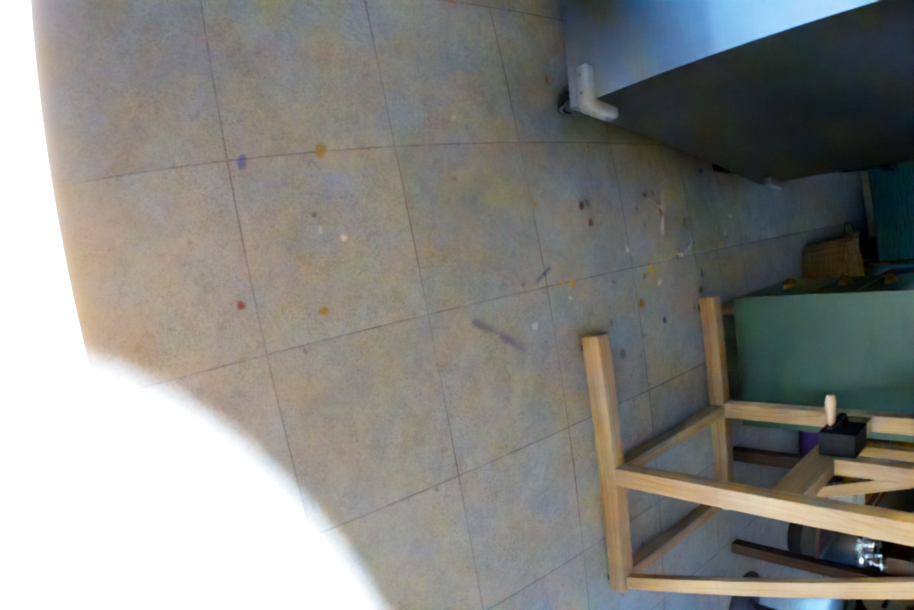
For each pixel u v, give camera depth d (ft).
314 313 3.282
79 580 0.399
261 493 3.158
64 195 2.532
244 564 3.115
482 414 3.952
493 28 3.888
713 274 5.513
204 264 2.937
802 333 4.818
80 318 2.616
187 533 2.942
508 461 4.098
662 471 4.152
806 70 2.816
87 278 2.623
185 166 2.846
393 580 3.636
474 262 3.864
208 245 2.942
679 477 3.973
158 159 2.768
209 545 3.007
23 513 0.377
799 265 6.785
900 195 7.460
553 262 4.256
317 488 3.337
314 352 3.294
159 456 2.855
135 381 2.777
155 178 2.768
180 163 2.830
